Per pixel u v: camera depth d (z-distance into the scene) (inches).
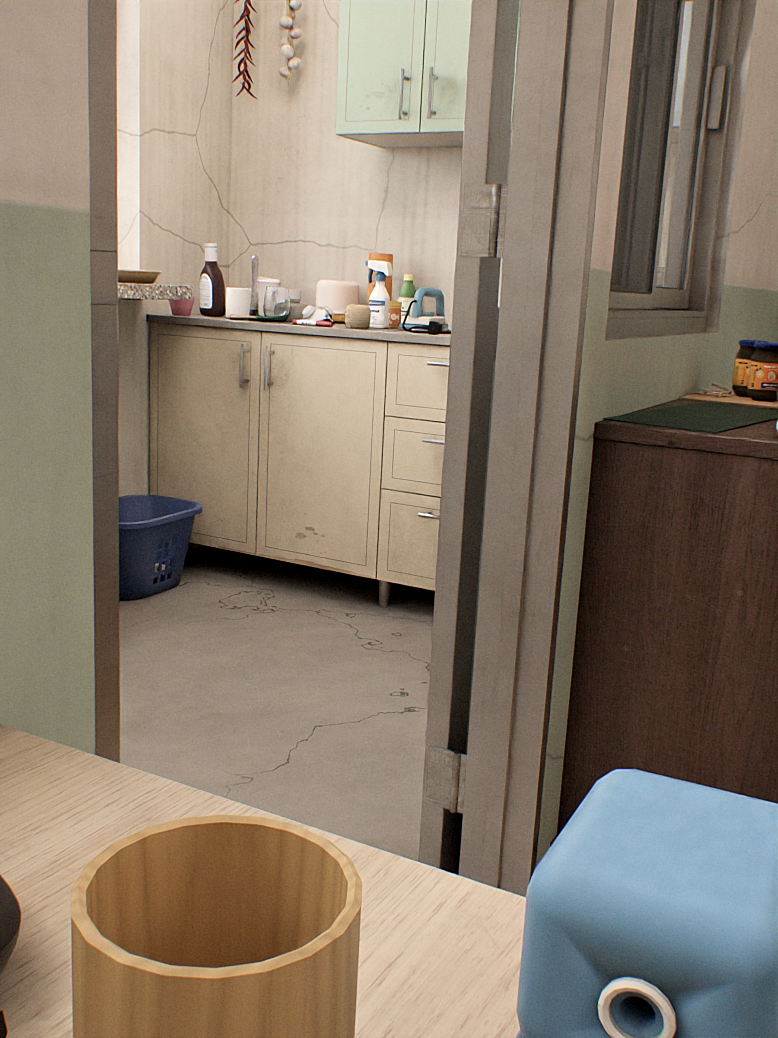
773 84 94.38
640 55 63.21
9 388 23.71
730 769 62.19
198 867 12.99
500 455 60.92
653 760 64.38
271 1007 10.32
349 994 11.32
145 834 12.53
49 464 25.10
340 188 140.71
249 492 134.85
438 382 119.60
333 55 137.95
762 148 94.29
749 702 61.00
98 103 24.80
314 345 126.58
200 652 111.59
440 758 66.42
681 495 60.87
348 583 140.02
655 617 62.82
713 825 12.02
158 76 133.10
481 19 57.57
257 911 13.19
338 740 91.92
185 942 13.17
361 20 122.54
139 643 113.34
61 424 25.25
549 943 10.92
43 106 23.38
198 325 133.72
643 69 63.99
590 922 10.68
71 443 25.62
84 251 25.08
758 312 104.59
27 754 23.21
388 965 16.66
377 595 135.30
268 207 146.52
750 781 61.74
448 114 119.42
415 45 119.91
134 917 12.59
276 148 144.34
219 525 138.06
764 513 58.83
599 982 10.72
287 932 13.10
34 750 23.42
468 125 58.91
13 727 25.33
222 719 95.02
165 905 12.89
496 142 59.64
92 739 27.86
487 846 65.19
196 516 139.65
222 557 149.68
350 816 78.95
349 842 20.26
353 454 126.53
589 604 64.67
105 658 27.87
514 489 60.35
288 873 12.93
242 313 135.33
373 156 137.64
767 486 58.51
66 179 24.26
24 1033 14.78
